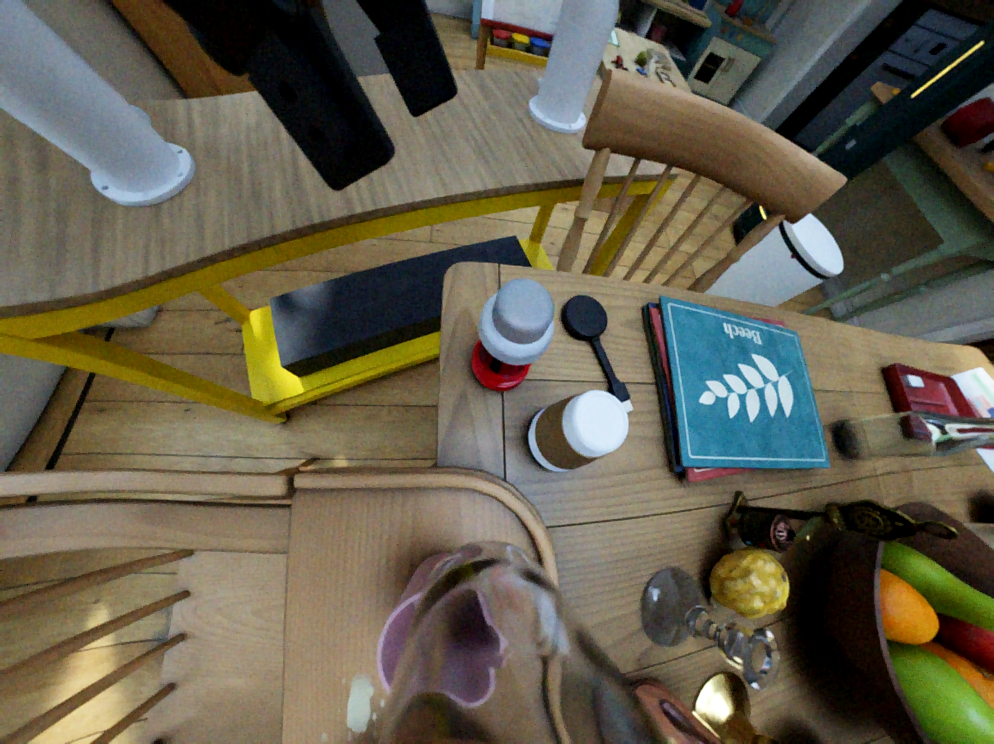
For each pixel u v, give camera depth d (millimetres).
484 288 320
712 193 1797
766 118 2076
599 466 288
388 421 971
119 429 771
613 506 280
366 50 1002
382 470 224
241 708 290
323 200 350
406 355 895
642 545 274
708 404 310
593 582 256
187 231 301
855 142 1062
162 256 286
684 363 319
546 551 216
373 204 362
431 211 408
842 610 236
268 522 207
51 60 216
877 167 1448
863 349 463
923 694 210
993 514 400
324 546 199
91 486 161
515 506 221
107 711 600
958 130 1045
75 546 171
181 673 286
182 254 292
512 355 198
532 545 229
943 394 476
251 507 208
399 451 951
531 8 907
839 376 419
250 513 206
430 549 214
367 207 359
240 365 916
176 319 905
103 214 284
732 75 2061
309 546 197
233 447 844
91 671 612
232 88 904
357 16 891
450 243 1224
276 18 51
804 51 1765
